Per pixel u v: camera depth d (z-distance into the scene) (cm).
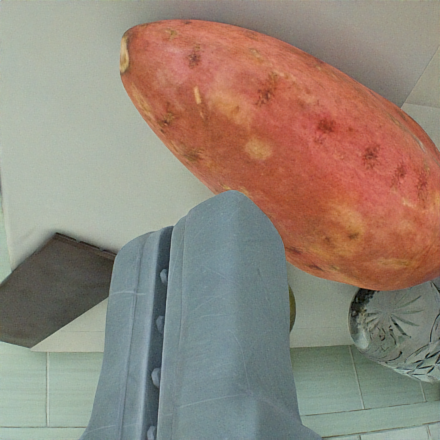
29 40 21.5
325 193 20.3
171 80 18.7
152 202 31.7
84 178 29.2
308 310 47.0
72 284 37.0
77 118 25.5
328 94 19.9
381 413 57.0
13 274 35.3
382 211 20.9
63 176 28.8
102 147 27.4
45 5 20.2
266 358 7.0
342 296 45.6
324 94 19.8
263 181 20.2
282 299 8.1
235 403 5.9
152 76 18.9
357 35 23.4
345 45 23.8
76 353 54.2
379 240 21.2
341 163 20.1
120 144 27.4
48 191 29.7
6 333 42.4
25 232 32.6
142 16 21.3
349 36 23.4
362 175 20.5
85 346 51.4
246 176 20.2
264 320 7.5
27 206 30.5
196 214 8.4
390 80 25.8
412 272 22.9
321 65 21.0
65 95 24.2
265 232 8.6
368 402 58.5
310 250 22.2
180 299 7.6
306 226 21.1
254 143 19.4
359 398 58.5
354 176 20.3
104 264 35.3
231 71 18.8
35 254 33.7
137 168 29.1
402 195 21.1
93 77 23.6
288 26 22.6
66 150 27.2
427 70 25.4
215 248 7.7
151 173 29.6
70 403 51.2
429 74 25.7
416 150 21.9
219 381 6.3
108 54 22.7
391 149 21.0
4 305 38.5
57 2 20.2
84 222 32.5
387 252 21.6
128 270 8.6
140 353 7.4
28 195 29.7
